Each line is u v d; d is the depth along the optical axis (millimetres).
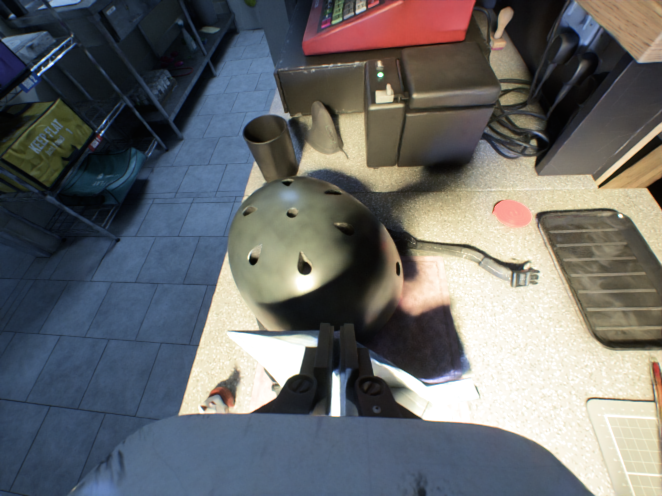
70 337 1387
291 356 225
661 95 308
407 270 379
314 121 514
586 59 368
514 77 583
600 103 323
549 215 383
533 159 459
